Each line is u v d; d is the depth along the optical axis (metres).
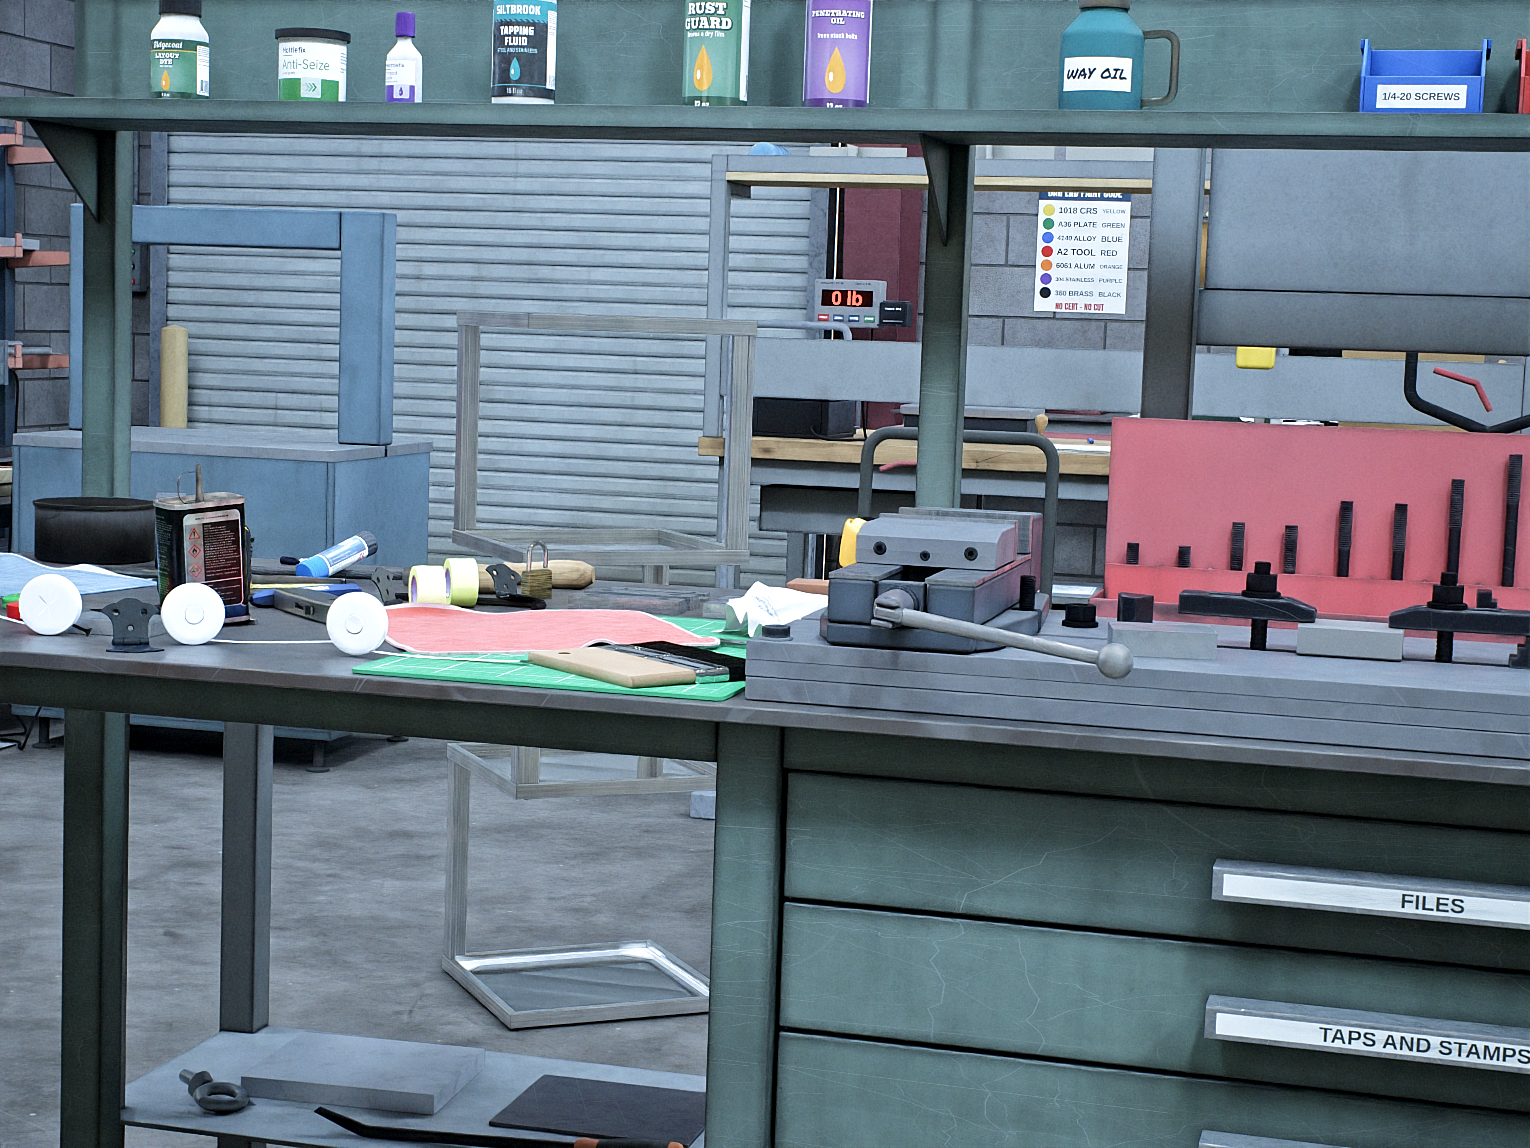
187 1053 3.244
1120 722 1.777
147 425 10.989
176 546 2.126
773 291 10.076
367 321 6.409
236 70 2.663
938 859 1.842
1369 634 1.852
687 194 10.151
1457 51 2.314
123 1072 3.012
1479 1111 1.758
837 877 1.864
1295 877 1.744
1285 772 1.769
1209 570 2.368
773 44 2.504
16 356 9.459
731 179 5.804
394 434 10.554
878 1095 1.871
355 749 6.651
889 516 1.979
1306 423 5.813
